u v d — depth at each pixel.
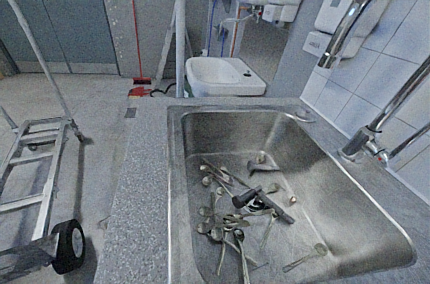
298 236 0.449
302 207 0.509
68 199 1.266
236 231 0.445
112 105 2.280
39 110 2.083
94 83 2.737
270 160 0.652
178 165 0.371
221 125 0.587
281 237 0.444
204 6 2.403
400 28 0.376
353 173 0.388
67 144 1.687
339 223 0.403
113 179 1.421
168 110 0.533
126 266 0.234
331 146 0.456
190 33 2.663
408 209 0.328
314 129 0.511
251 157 0.657
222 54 1.674
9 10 2.324
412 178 0.367
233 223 0.440
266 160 0.650
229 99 0.625
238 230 0.447
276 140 0.626
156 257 0.244
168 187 0.328
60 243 0.834
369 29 0.417
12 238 1.055
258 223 0.468
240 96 1.279
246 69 1.081
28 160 1.174
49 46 2.638
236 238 0.425
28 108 2.099
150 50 2.743
